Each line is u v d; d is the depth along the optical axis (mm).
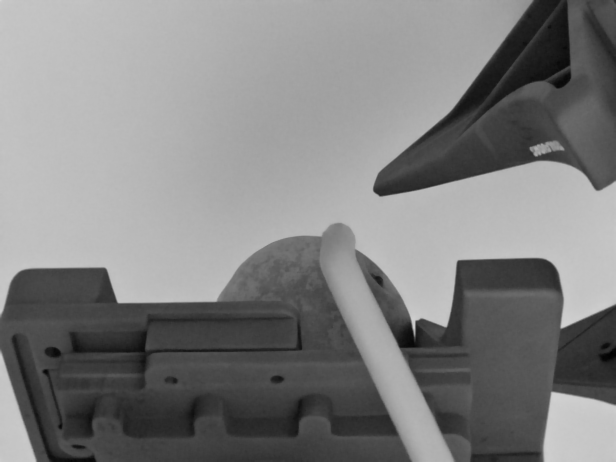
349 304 154
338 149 493
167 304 253
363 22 479
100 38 482
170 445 249
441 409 249
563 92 240
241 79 486
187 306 253
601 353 337
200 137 492
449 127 344
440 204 498
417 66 484
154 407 250
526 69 315
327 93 487
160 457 251
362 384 244
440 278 507
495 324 259
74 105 489
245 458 251
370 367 151
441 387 245
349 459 251
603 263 504
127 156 495
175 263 506
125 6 479
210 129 491
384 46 482
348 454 250
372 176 496
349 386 245
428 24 479
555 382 345
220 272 507
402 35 480
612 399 329
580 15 279
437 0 477
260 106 489
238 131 491
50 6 479
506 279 256
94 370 250
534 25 332
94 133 492
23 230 503
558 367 349
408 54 482
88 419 252
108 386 247
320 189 497
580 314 510
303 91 487
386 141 492
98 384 248
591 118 239
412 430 146
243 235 503
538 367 268
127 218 501
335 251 159
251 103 488
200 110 489
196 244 504
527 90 264
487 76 340
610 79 263
